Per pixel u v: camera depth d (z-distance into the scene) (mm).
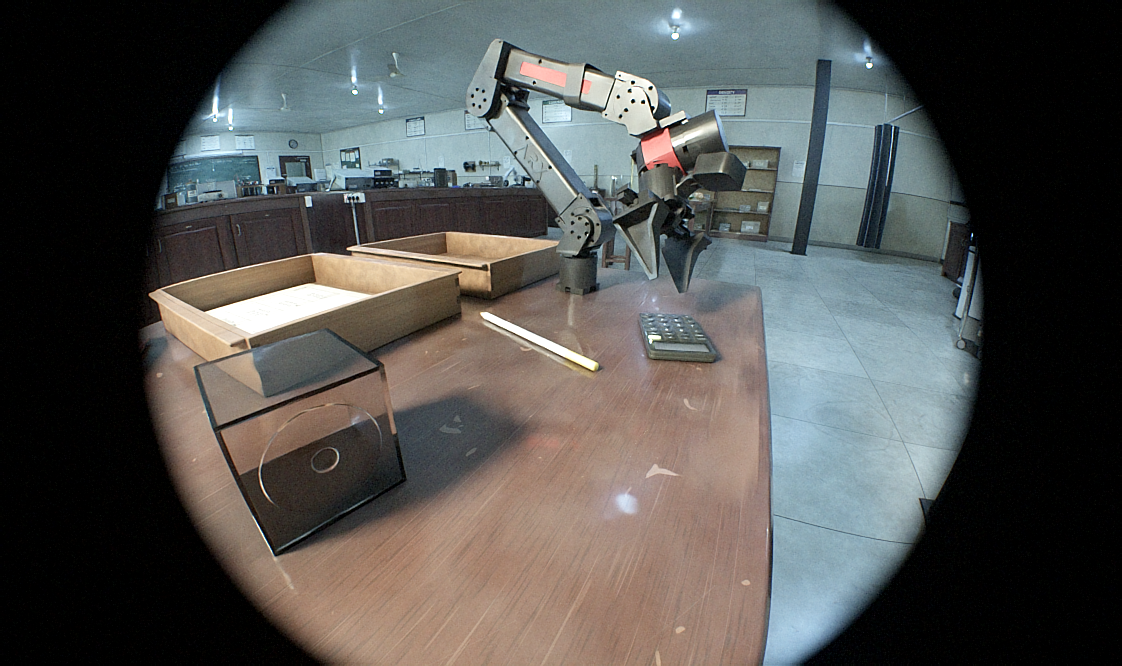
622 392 300
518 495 197
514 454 229
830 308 2980
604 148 8143
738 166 384
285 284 558
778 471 1202
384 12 3756
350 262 547
